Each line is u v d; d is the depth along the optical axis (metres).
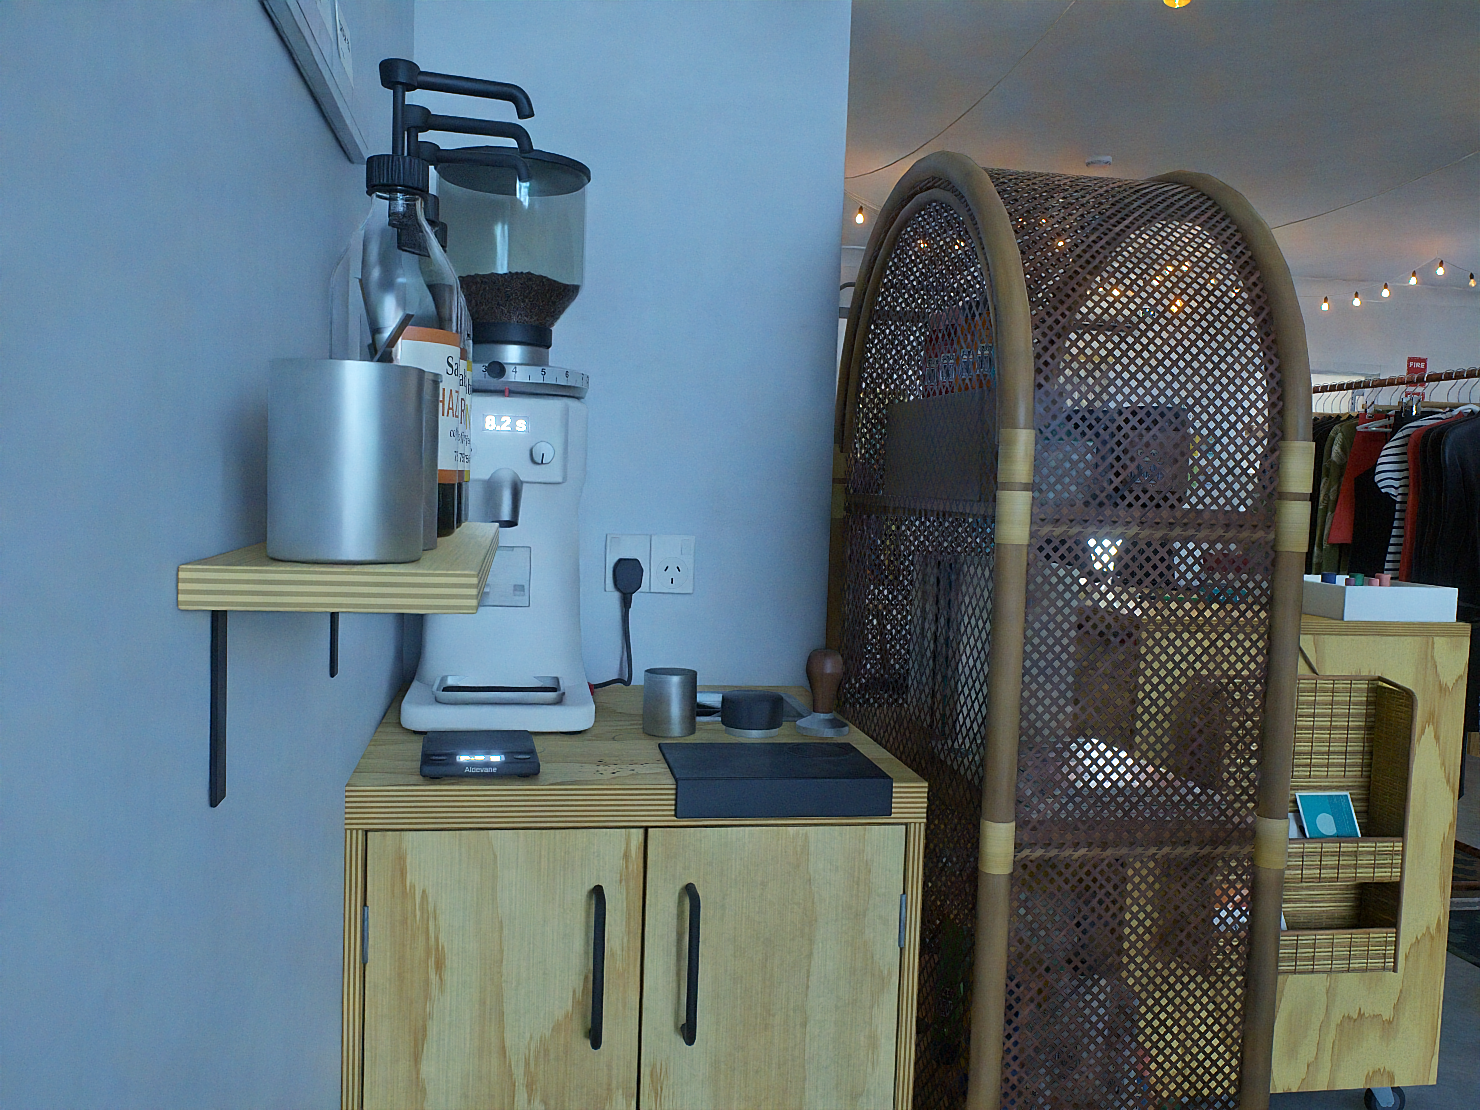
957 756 1.380
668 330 1.618
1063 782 1.249
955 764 1.386
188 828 0.560
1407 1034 2.307
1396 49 3.992
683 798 1.116
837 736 1.356
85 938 0.428
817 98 1.628
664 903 1.128
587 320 1.600
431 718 1.273
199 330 0.558
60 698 0.399
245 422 0.655
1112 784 1.165
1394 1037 2.303
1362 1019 2.289
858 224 6.991
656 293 1.612
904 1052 1.177
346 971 1.085
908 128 5.071
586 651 1.631
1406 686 2.254
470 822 1.093
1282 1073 2.269
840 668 1.363
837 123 1.635
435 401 0.671
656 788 1.119
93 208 0.418
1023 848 1.155
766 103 1.618
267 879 0.743
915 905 1.168
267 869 0.742
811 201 1.637
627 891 1.121
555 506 1.403
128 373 0.460
